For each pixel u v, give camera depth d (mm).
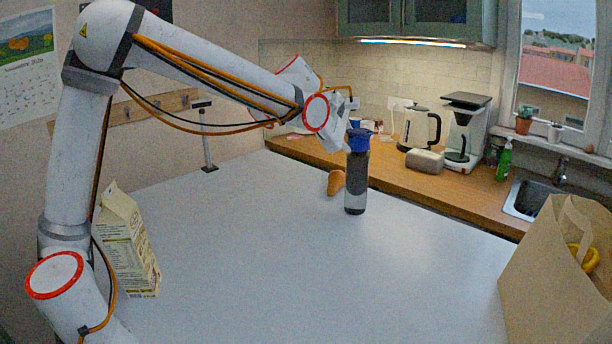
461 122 1115
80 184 406
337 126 735
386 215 860
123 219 465
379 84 1648
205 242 747
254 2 1293
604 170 851
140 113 1065
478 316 483
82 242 422
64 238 385
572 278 272
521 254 481
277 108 517
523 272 443
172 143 1229
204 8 1129
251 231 798
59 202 380
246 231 798
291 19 1484
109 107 494
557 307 288
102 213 457
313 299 568
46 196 376
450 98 1070
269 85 481
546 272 350
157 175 1215
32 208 816
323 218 856
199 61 359
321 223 832
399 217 847
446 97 1082
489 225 819
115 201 477
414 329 480
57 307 280
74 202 400
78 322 307
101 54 301
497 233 830
